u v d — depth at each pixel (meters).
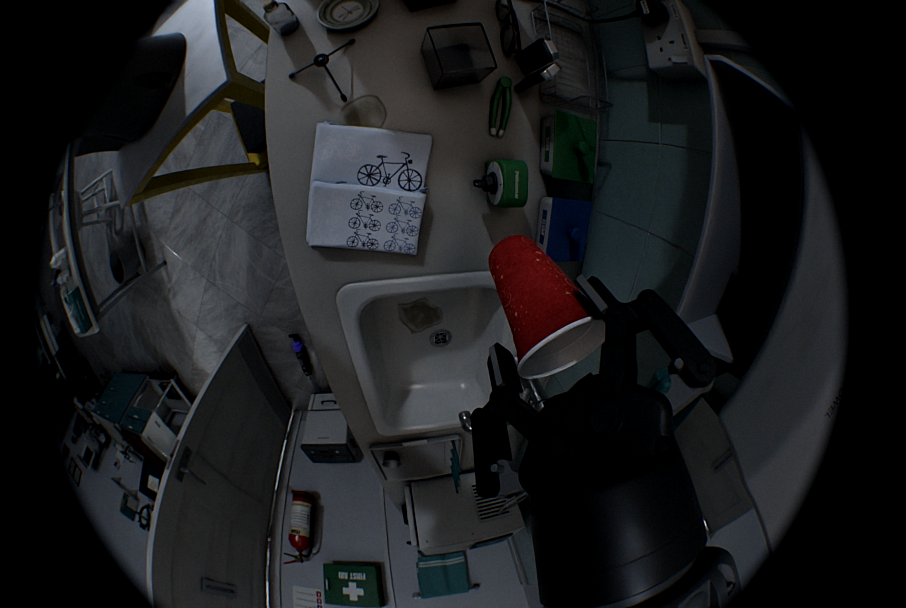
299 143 0.290
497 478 0.121
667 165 0.223
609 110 0.289
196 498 0.524
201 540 0.409
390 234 0.385
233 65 0.173
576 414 0.104
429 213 0.391
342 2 0.155
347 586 0.704
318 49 0.207
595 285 0.137
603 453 0.082
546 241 0.401
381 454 0.737
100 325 0.870
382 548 1.004
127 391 0.968
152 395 1.237
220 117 0.683
